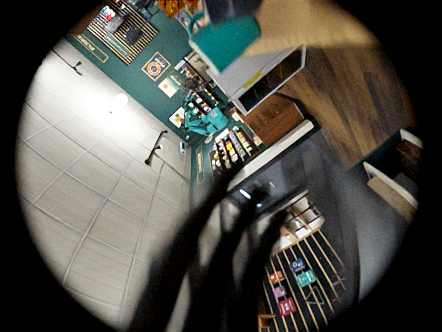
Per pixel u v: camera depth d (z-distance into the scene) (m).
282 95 3.307
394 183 0.919
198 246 0.080
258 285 0.088
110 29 3.999
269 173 3.345
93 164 2.449
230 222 0.094
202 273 0.079
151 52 4.720
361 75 1.181
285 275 1.445
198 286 0.074
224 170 0.095
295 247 1.543
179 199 3.573
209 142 5.403
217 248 0.087
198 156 5.219
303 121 2.934
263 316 1.222
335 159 0.064
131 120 4.262
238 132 4.379
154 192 3.123
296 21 0.173
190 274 0.074
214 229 3.805
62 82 2.999
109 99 4.074
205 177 4.051
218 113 3.002
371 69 1.040
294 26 0.184
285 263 1.505
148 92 5.263
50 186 1.726
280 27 0.209
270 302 1.353
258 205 0.099
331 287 1.139
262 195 0.100
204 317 0.062
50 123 2.232
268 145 3.121
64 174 1.967
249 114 3.660
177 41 4.667
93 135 2.840
